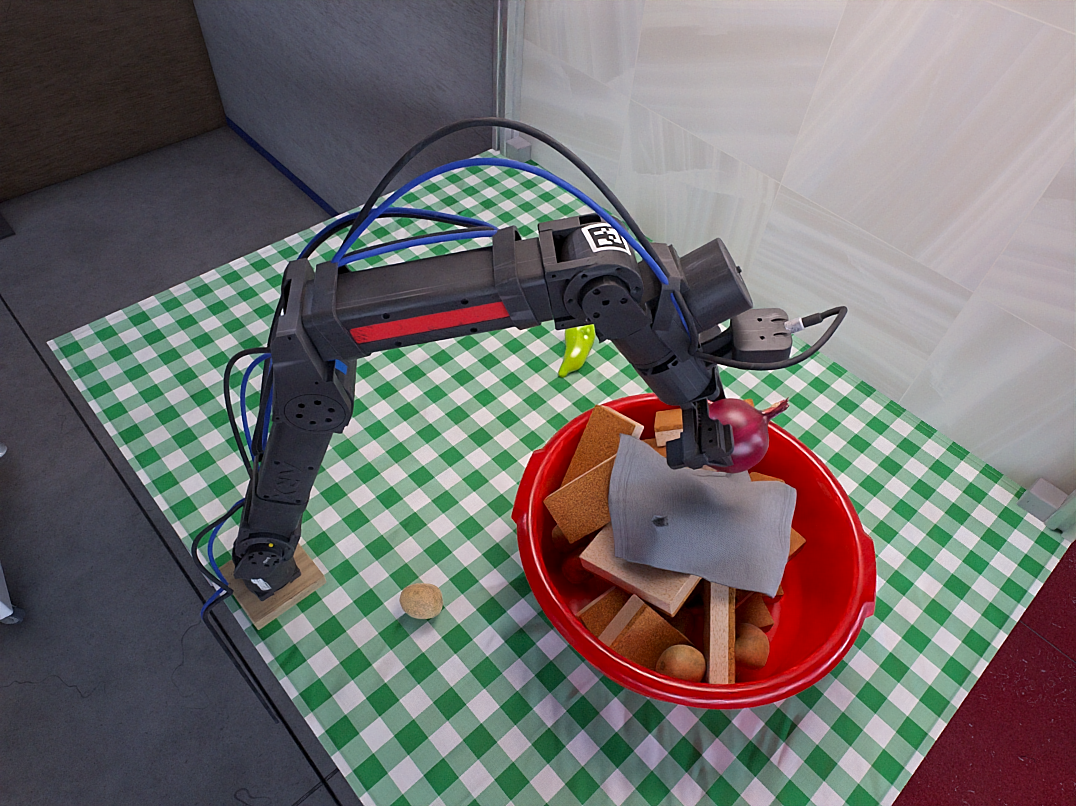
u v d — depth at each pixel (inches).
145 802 56.10
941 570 37.75
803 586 35.55
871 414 44.24
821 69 38.08
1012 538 39.23
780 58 39.44
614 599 31.59
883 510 39.89
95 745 58.41
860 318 43.84
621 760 31.05
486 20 59.08
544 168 58.83
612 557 31.74
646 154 50.01
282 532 30.42
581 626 28.97
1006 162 33.81
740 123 43.30
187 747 58.71
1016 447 40.51
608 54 48.12
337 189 97.15
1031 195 33.72
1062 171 32.34
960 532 39.28
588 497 32.93
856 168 39.35
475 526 37.77
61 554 68.53
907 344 42.36
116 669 62.22
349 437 40.88
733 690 27.68
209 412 41.40
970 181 35.39
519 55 53.97
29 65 93.35
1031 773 61.21
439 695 32.30
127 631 64.32
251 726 59.99
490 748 31.05
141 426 40.52
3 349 83.98
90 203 101.69
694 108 45.20
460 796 29.82
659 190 50.77
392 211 24.35
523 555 31.03
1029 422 39.23
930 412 43.48
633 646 29.81
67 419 78.31
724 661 29.36
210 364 43.66
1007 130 33.13
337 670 32.73
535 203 55.77
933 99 34.79
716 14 40.95
